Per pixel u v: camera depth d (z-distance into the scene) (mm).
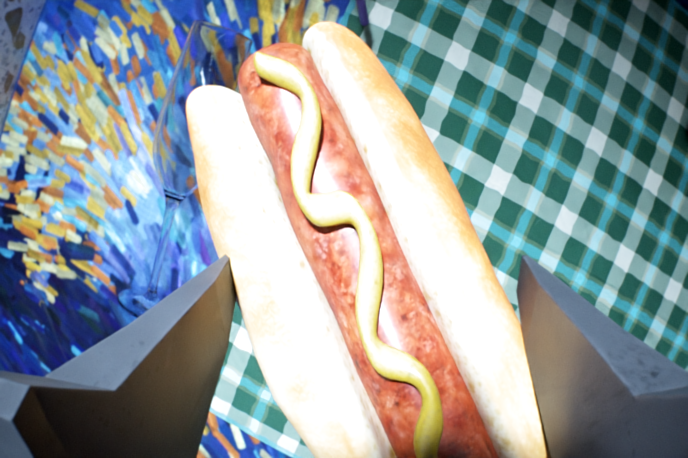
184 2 405
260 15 402
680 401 57
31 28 412
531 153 396
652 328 400
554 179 396
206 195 127
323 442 112
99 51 414
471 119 397
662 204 390
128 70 414
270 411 431
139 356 83
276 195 129
